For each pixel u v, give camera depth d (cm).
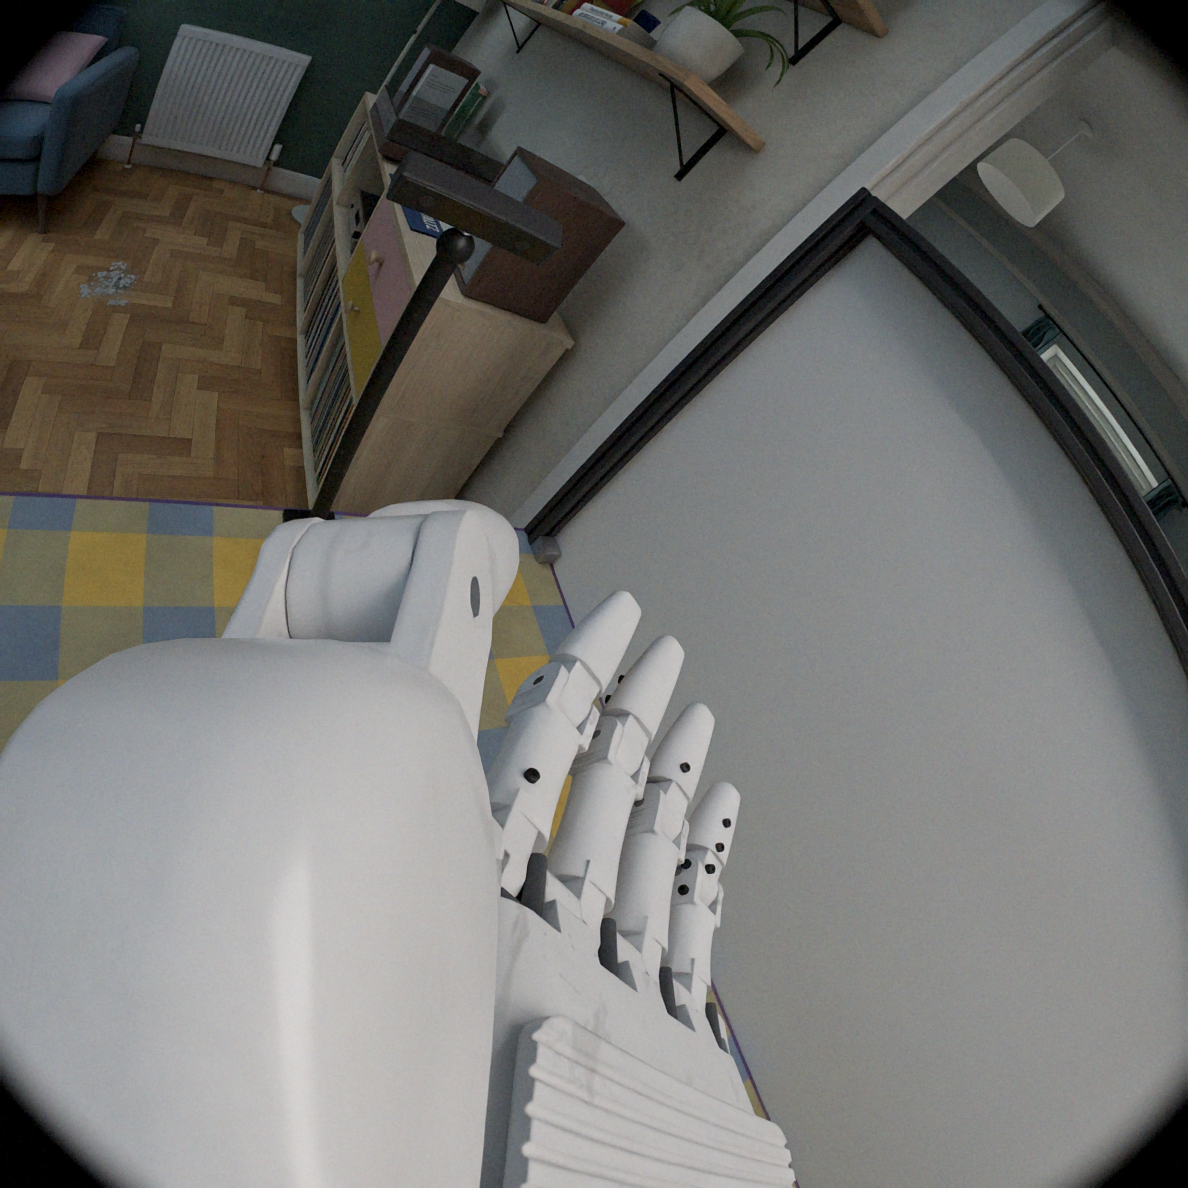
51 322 102.2
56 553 35.3
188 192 165.2
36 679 30.0
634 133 98.7
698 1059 6.8
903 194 63.7
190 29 106.7
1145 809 27.2
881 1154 36.4
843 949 45.3
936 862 39.9
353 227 129.8
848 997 44.0
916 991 39.0
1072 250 239.6
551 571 77.8
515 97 134.3
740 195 81.3
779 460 53.1
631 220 100.0
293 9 127.0
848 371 47.3
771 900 51.8
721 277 85.4
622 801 10.8
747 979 52.9
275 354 158.2
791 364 51.7
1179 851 24.3
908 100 57.0
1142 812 27.4
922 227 332.9
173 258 145.3
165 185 157.5
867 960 43.2
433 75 118.2
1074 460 31.2
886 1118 37.5
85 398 104.4
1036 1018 29.9
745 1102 6.7
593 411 108.3
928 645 42.2
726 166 82.8
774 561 53.5
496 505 132.7
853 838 46.0
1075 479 32.9
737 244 82.7
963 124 52.8
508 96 137.4
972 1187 27.3
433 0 149.6
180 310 138.7
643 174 97.3
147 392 119.3
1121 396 245.2
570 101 114.7
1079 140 140.2
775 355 53.0
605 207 87.0
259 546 51.0
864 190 41.3
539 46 126.6
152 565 42.0
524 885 7.3
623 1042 5.5
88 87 77.2
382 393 41.9
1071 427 31.3
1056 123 145.5
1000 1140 27.7
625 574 68.3
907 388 43.2
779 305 51.1
